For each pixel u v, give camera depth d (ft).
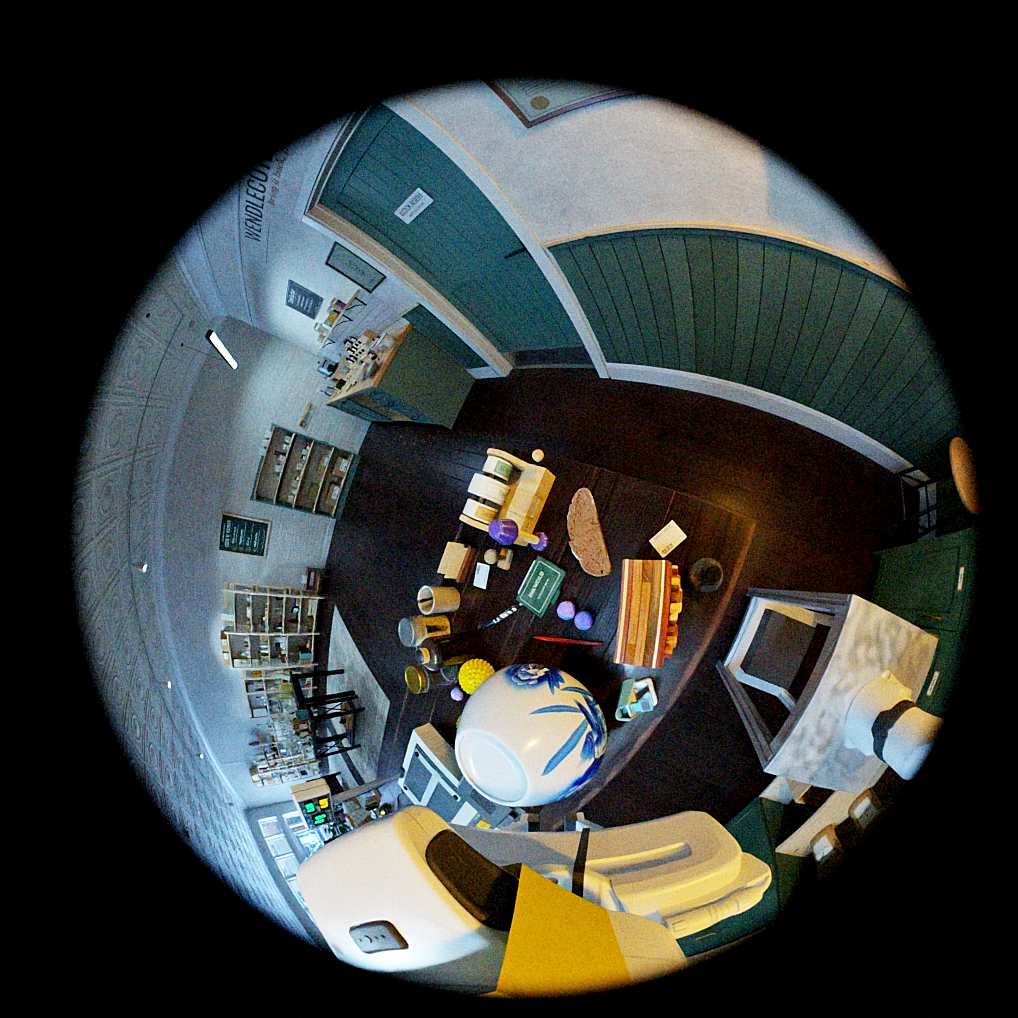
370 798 5.051
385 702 7.570
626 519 1.515
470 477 6.674
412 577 7.397
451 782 1.501
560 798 0.813
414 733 1.802
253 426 7.119
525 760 0.793
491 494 1.700
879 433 1.285
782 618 2.189
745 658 2.531
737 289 1.521
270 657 10.403
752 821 1.394
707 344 2.692
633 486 1.518
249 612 8.739
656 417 4.301
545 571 1.689
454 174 1.112
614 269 2.199
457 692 1.886
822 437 2.422
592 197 1.192
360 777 8.828
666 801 2.817
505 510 1.971
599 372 4.881
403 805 2.279
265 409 7.308
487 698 1.072
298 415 8.829
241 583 8.412
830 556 2.282
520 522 1.720
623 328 3.327
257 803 7.454
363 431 12.059
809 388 1.978
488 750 0.894
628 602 1.013
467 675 1.639
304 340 6.515
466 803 1.395
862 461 1.880
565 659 1.569
